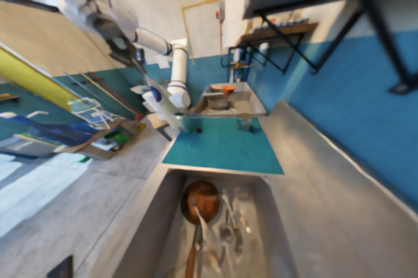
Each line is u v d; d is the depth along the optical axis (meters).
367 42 0.199
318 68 0.300
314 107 0.316
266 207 0.322
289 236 0.217
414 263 0.134
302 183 0.296
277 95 0.547
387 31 0.108
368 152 0.194
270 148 0.411
